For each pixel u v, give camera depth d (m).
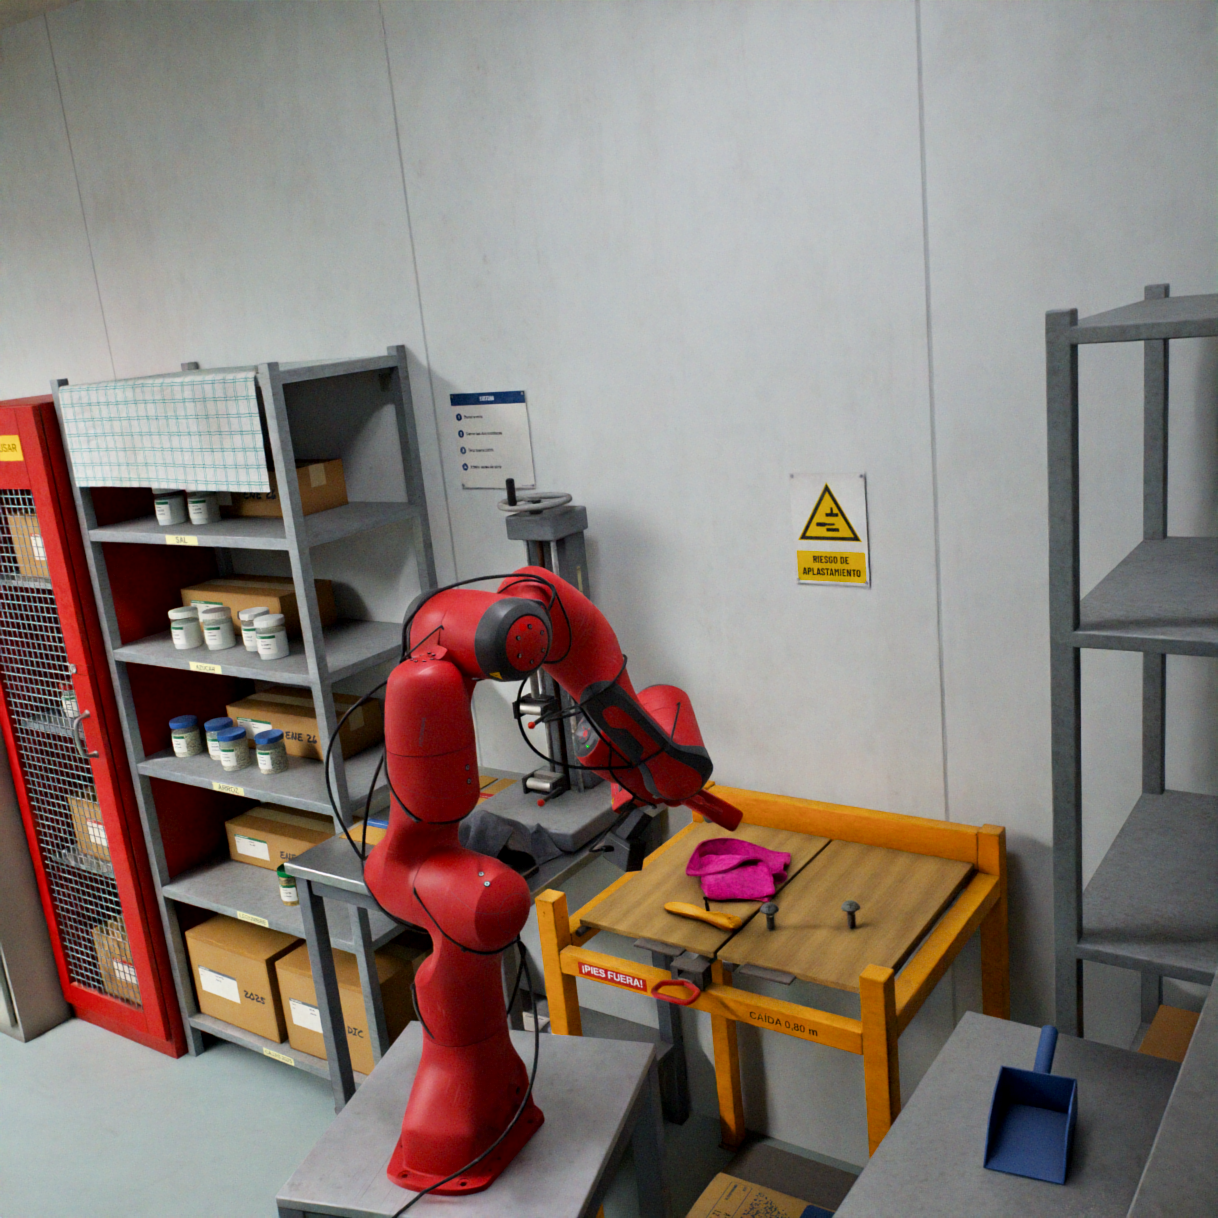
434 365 2.781
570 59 2.391
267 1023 3.164
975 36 1.976
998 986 2.310
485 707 2.967
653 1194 1.817
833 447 2.294
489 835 2.304
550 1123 1.642
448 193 2.636
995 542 2.170
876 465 2.256
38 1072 3.359
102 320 3.404
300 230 2.904
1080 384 2.023
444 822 1.530
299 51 2.765
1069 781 1.560
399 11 2.586
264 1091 3.173
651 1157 1.801
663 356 2.446
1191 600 1.585
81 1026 3.563
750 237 2.279
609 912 2.224
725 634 2.533
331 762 2.708
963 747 2.303
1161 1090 1.473
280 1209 1.562
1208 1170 0.626
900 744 2.375
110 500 3.089
